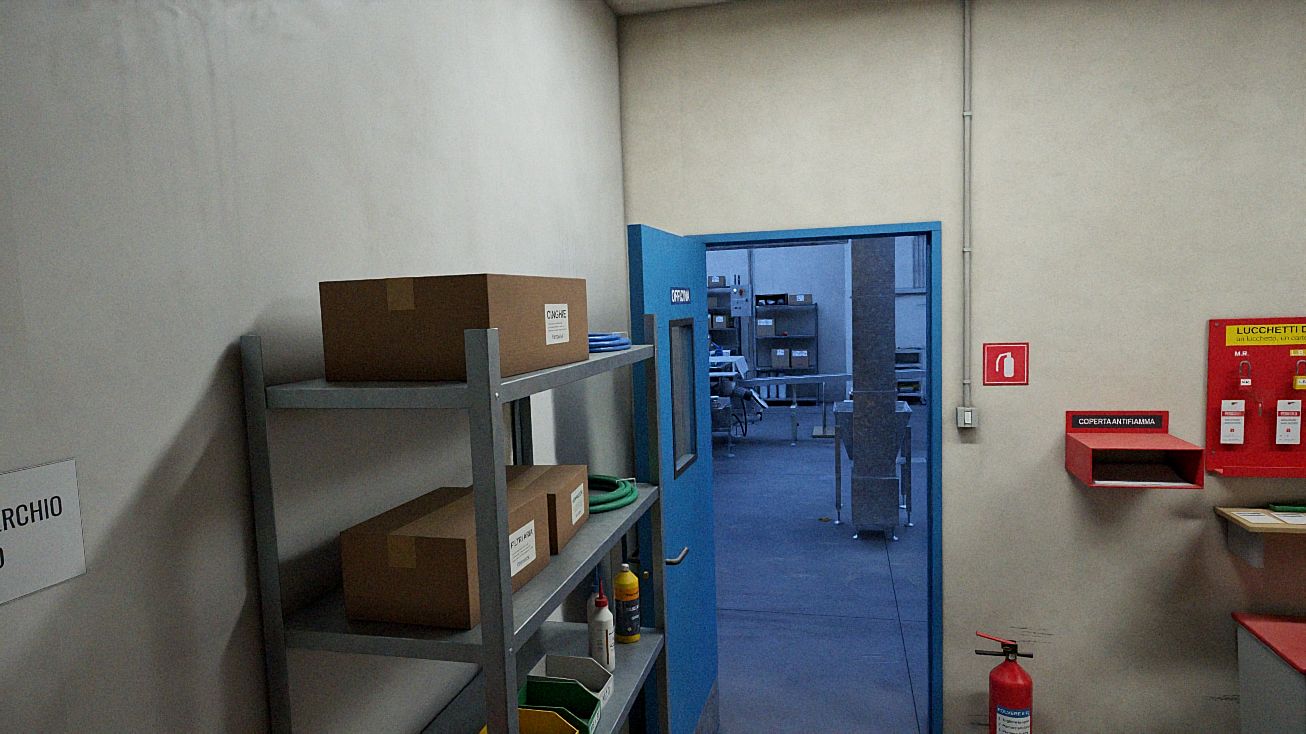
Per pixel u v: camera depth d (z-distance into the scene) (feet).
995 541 9.894
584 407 8.884
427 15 5.605
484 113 6.482
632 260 7.506
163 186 3.402
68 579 2.960
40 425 2.869
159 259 3.377
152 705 3.315
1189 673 9.505
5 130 2.764
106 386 3.127
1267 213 8.854
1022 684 9.402
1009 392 9.686
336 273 4.556
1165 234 9.116
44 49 2.904
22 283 2.813
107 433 3.129
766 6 9.937
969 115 9.430
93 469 3.069
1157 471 8.962
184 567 3.483
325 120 4.478
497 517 3.536
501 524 3.575
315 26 4.404
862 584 16.158
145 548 3.291
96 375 3.086
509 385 3.712
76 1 3.028
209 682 3.612
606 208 9.821
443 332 3.860
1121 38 9.033
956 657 10.148
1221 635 9.381
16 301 2.792
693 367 9.524
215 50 3.697
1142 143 9.083
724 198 10.296
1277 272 8.886
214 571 3.648
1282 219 8.826
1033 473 9.710
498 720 3.634
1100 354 9.401
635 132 10.496
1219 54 8.819
